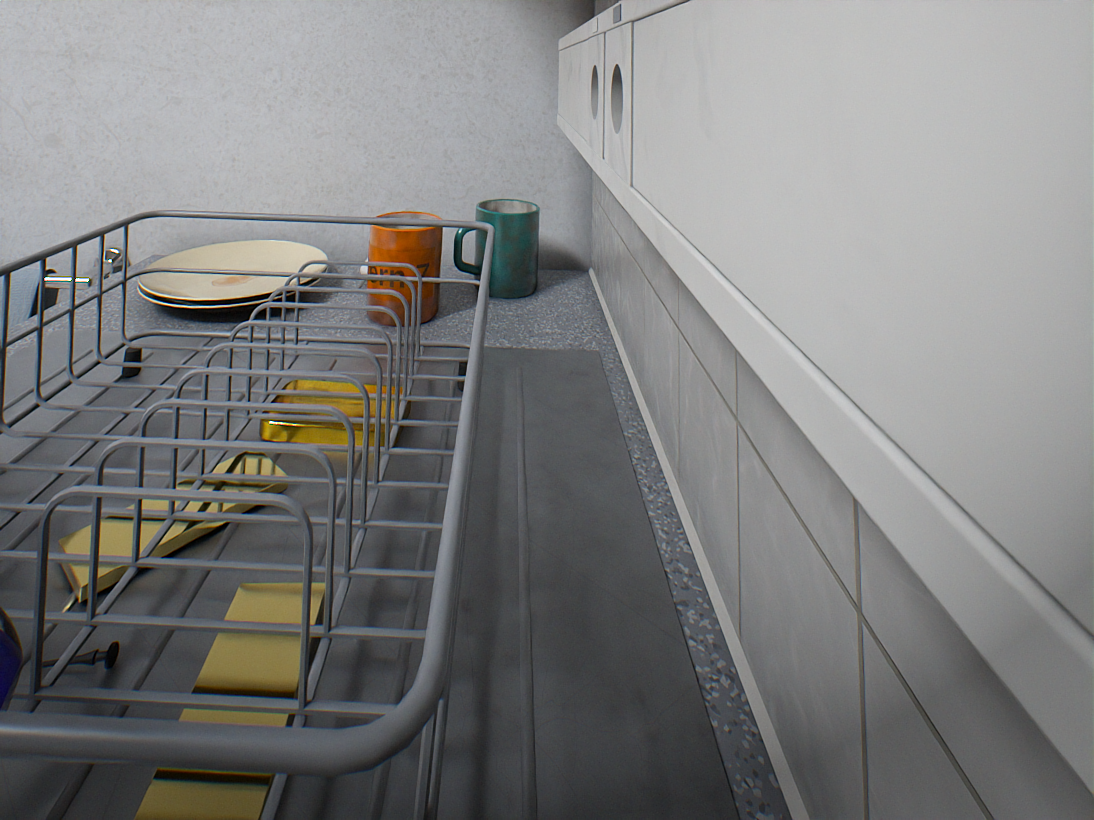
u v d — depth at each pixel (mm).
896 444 90
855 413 99
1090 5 61
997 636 69
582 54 508
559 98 741
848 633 188
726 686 258
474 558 318
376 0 864
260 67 856
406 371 430
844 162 105
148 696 223
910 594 160
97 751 120
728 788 219
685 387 363
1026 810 123
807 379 113
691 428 350
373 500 330
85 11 870
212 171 840
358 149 840
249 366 402
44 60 862
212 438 412
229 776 210
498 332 596
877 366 94
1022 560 67
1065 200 63
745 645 265
